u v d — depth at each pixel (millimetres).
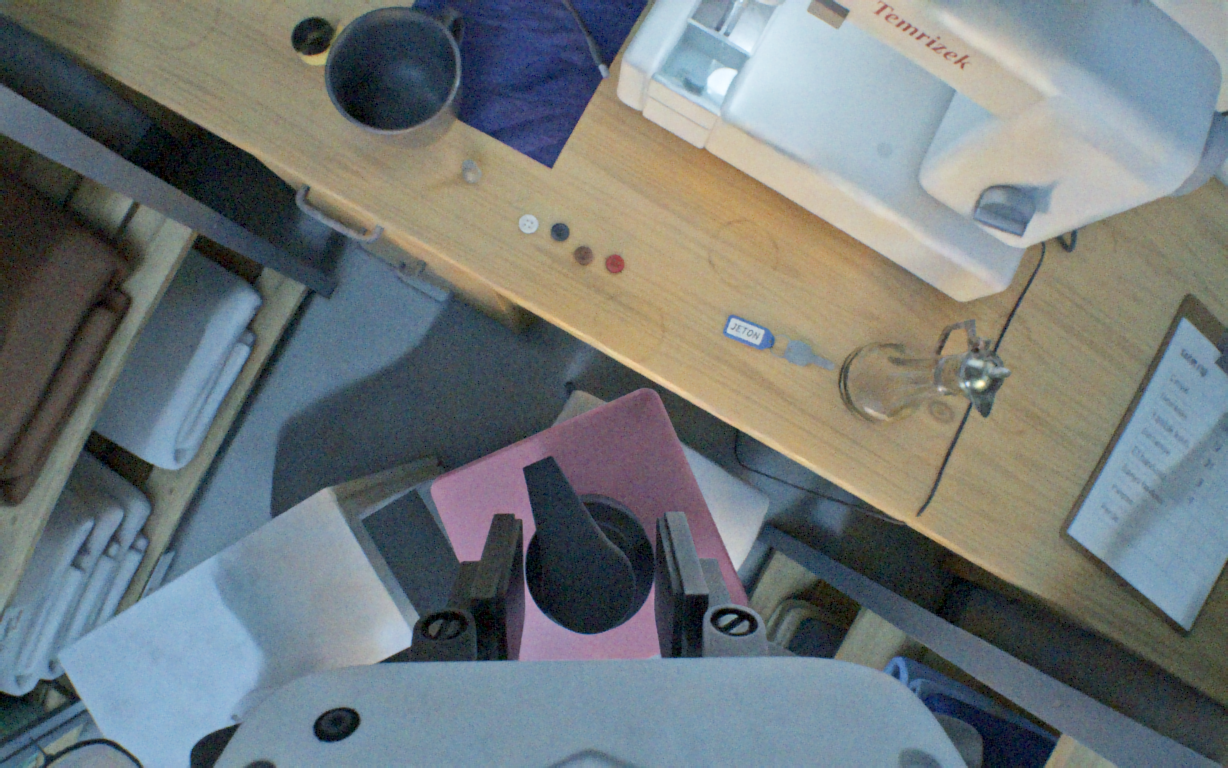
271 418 1335
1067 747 488
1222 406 671
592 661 97
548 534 147
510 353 1376
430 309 1367
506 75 629
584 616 145
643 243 633
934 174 538
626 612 146
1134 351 669
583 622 145
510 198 626
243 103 610
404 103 614
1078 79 379
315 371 1345
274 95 612
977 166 491
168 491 1200
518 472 201
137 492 1163
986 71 405
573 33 635
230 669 710
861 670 95
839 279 646
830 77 564
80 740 1277
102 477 1150
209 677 708
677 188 638
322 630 720
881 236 604
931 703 746
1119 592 658
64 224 774
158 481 1199
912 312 651
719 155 624
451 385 1364
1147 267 674
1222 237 684
